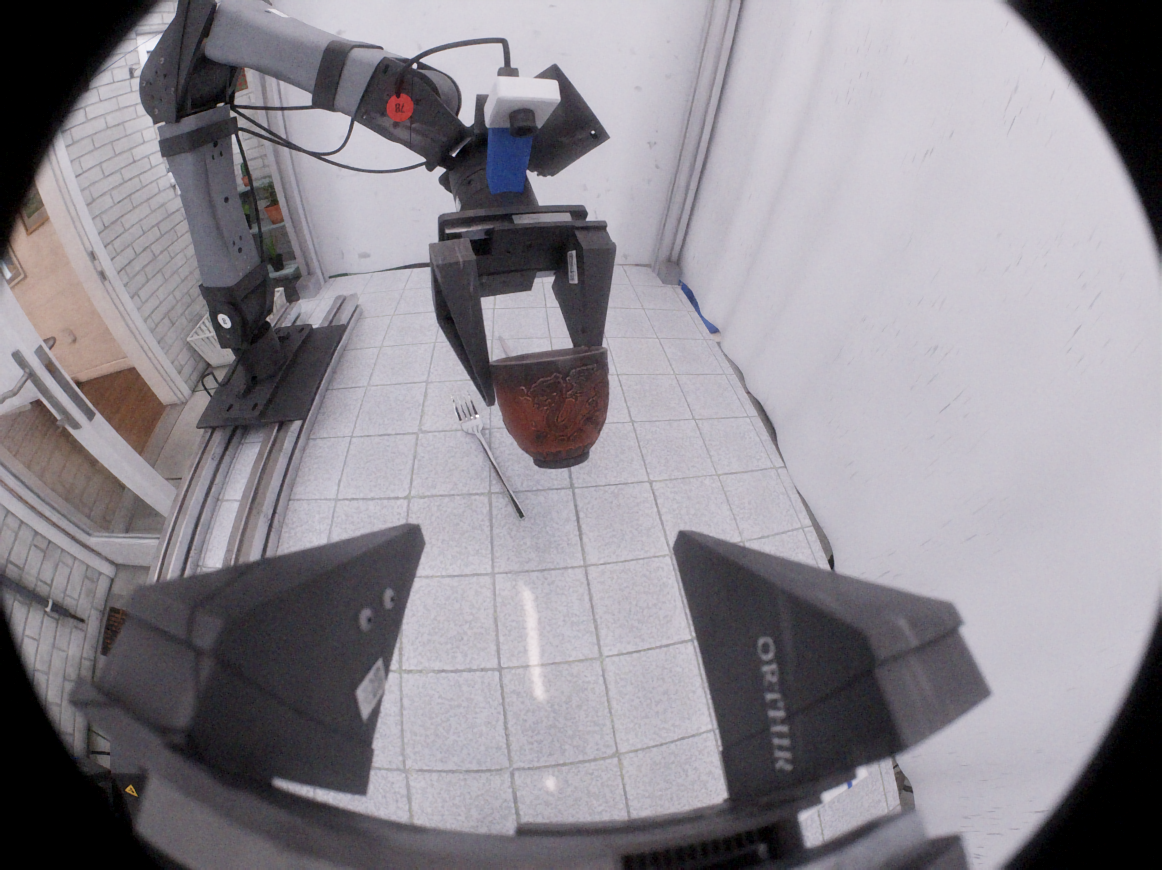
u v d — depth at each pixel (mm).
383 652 84
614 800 214
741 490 423
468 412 447
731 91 440
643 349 573
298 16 252
